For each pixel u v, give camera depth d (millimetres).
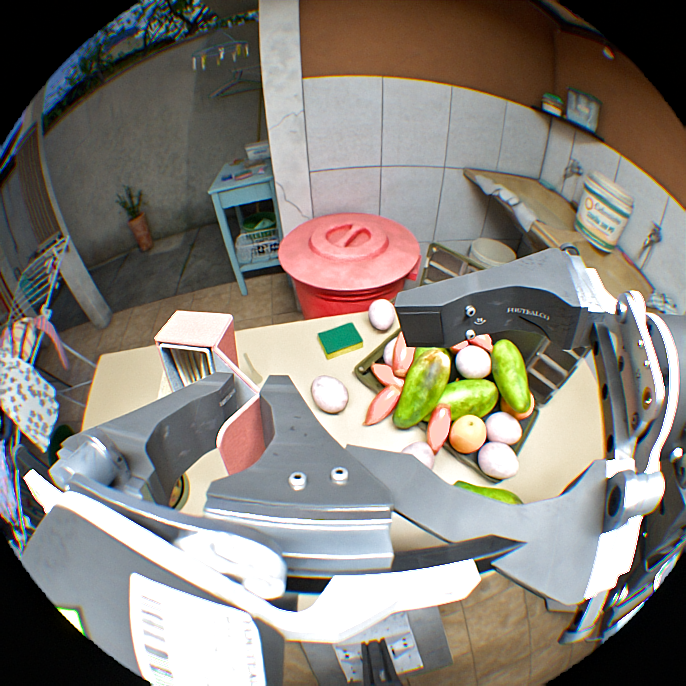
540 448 455
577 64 445
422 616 452
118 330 1722
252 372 546
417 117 973
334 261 1026
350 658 357
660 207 485
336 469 65
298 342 634
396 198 1298
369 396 549
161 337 141
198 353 157
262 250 1728
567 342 98
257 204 2485
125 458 57
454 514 58
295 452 74
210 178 2236
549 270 101
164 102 1452
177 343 142
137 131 1556
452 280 118
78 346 1633
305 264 1038
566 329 94
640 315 57
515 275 107
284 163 1054
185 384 171
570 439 455
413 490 67
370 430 506
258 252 1742
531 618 573
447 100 903
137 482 51
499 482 406
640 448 51
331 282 978
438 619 438
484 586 774
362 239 1125
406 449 433
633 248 746
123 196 2006
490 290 107
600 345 78
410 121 988
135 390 552
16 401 338
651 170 444
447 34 609
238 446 114
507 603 682
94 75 874
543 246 1062
